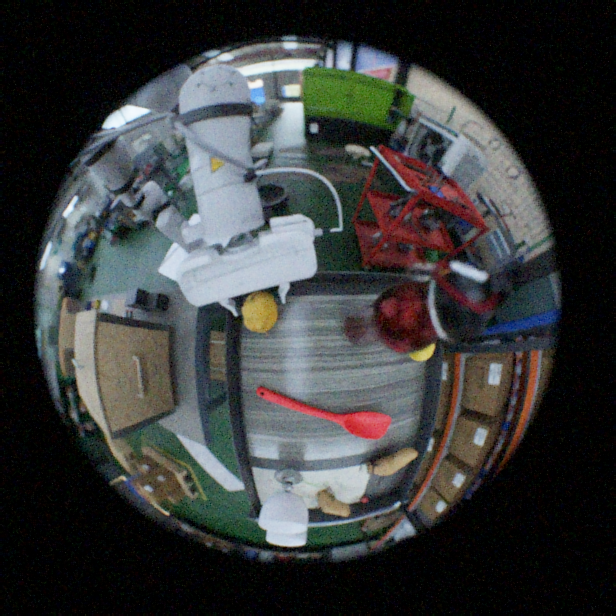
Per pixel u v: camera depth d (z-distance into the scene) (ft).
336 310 0.917
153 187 0.648
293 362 0.845
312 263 0.658
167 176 3.465
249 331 0.898
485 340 1.380
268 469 0.622
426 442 0.493
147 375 0.901
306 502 0.480
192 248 1.517
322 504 0.388
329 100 3.201
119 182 0.280
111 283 4.227
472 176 1.518
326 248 3.978
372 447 0.647
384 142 5.538
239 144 0.262
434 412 0.560
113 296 1.755
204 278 0.549
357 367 0.822
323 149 5.949
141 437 2.209
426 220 2.229
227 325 0.751
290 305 0.933
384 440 0.655
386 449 0.627
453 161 1.573
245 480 0.489
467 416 0.868
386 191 4.778
